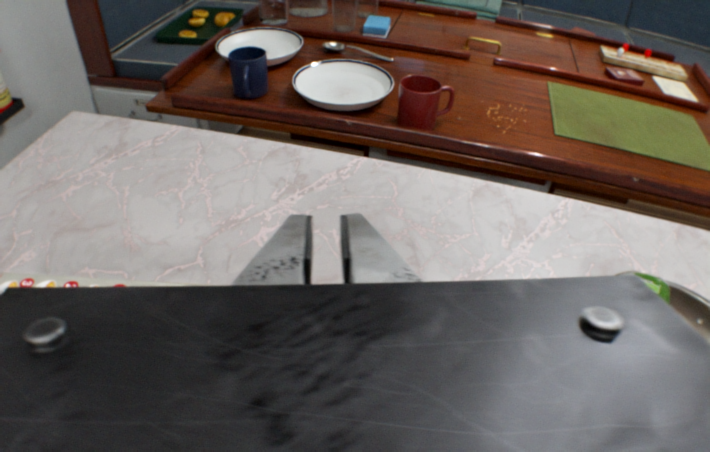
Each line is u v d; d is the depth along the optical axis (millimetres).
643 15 2307
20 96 1563
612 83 1135
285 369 60
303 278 135
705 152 953
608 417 52
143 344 63
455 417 53
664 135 990
